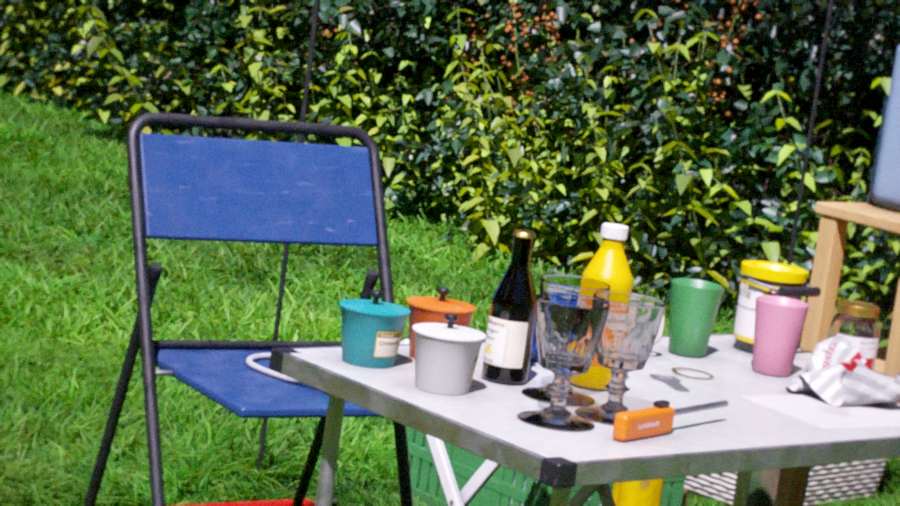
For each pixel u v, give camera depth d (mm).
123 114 9379
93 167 8369
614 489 4094
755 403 2999
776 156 6610
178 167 3426
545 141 7353
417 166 8291
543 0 7603
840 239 3493
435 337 2778
